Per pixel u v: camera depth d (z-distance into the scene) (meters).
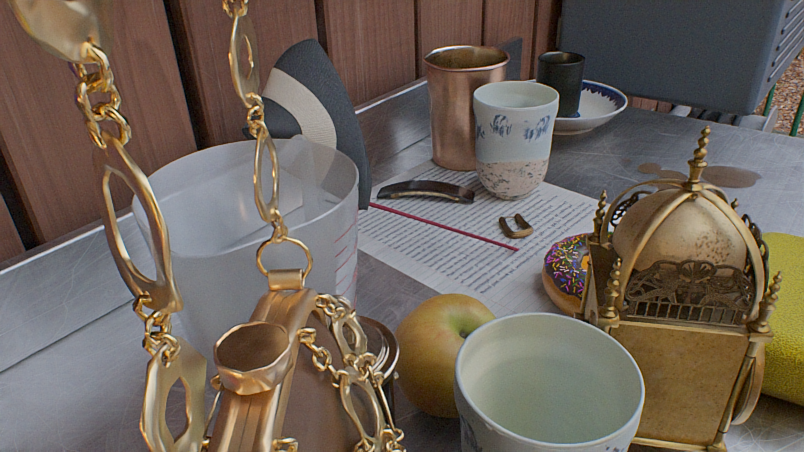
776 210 0.543
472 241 0.519
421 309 0.337
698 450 0.312
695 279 0.264
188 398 0.094
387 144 0.665
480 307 0.344
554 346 0.284
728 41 0.805
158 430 0.080
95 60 0.066
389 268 0.489
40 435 0.356
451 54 0.645
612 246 0.330
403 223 0.550
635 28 0.873
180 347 0.084
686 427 0.308
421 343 0.318
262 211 0.146
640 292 0.296
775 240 0.421
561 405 0.296
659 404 0.304
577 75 0.703
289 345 0.132
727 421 0.300
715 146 0.666
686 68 0.853
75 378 0.396
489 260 0.493
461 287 0.463
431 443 0.339
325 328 0.183
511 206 0.568
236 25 0.125
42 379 0.396
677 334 0.280
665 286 0.269
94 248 0.429
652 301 0.274
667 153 0.655
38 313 0.411
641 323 0.278
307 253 0.168
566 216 0.548
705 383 0.291
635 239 0.273
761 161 0.629
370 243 0.523
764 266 0.269
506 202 0.576
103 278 0.441
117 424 0.361
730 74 0.821
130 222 0.445
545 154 0.550
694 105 0.869
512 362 0.288
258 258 0.169
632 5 0.862
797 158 0.632
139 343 0.423
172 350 0.085
